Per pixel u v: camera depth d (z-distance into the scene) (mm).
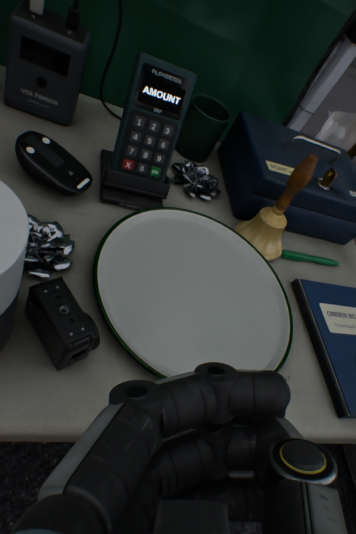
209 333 437
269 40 735
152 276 452
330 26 725
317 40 744
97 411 342
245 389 172
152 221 507
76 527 96
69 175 460
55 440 337
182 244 506
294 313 532
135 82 445
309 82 815
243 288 506
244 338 455
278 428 181
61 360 328
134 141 476
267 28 716
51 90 514
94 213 484
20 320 362
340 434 446
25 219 259
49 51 475
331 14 707
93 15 665
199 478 171
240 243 554
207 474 173
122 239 466
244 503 184
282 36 730
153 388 161
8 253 238
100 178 516
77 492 105
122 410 143
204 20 693
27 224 257
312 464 153
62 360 326
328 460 159
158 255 476
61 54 478
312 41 744
